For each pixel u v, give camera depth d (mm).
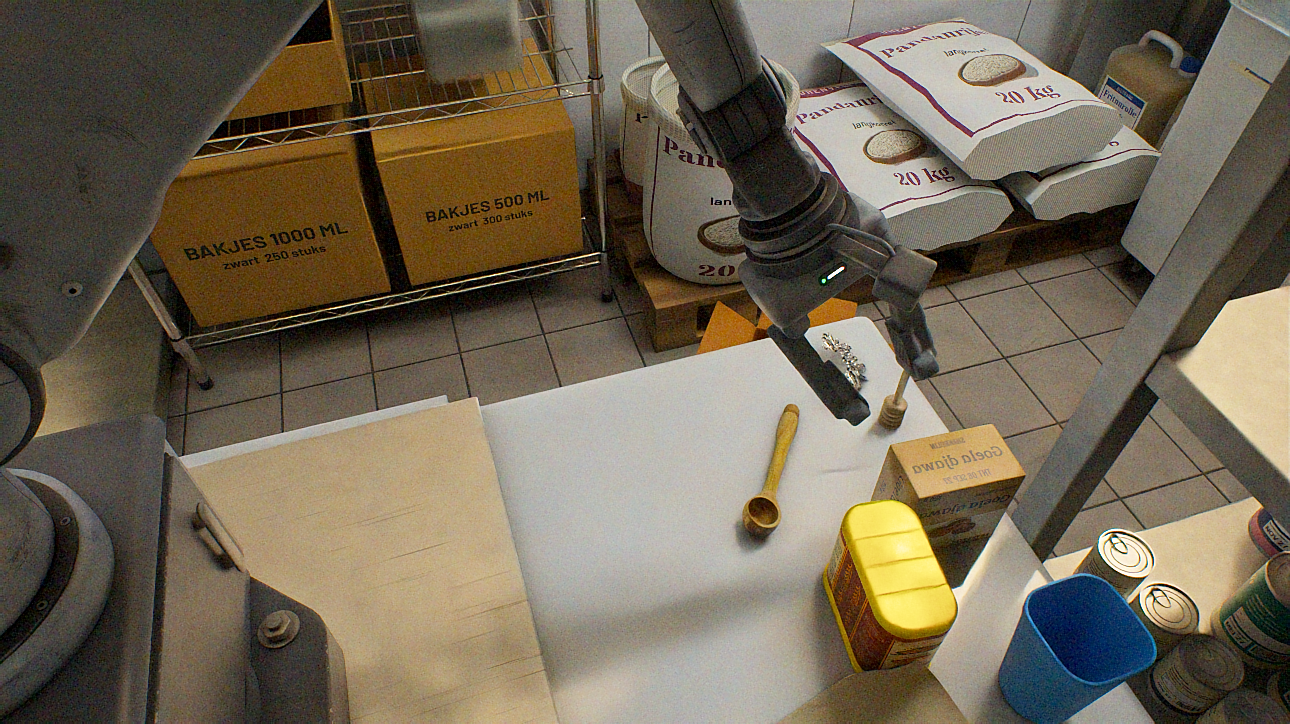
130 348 1875
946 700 574
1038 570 647
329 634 556
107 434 444
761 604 628
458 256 1869
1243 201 517
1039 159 1859
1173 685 810
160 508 438
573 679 591
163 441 454
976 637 611
